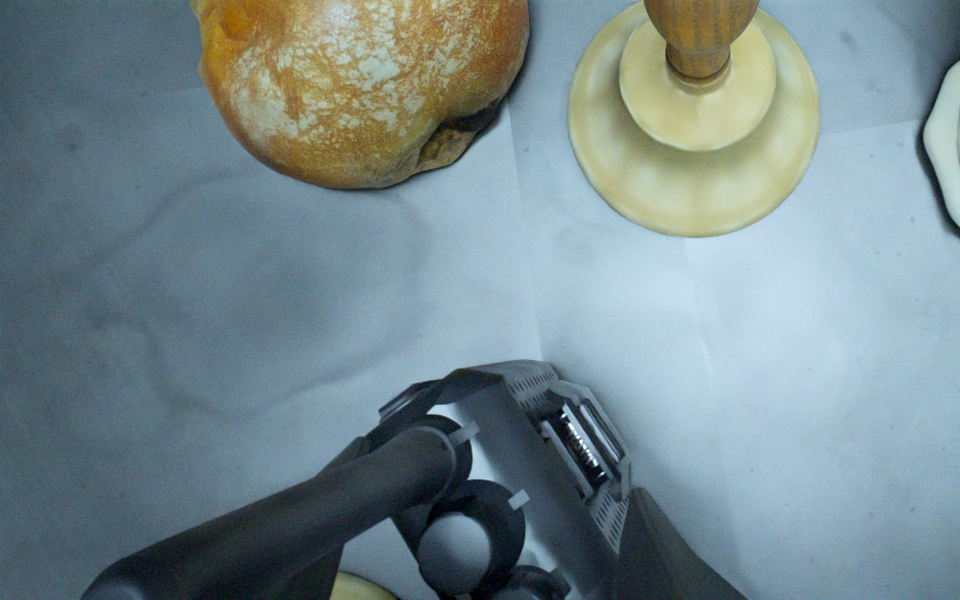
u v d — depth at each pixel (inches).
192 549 3.87
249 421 12.62
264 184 13.35
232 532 4.21
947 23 13.63
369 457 6.44
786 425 12.43
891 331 12.67
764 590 11.98
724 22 8.17
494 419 8.29
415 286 12.97
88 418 12.68
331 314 12.91
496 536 7.36
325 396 12.67
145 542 12.31
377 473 6.16
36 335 12.96
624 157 12.49
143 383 12.77
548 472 8.23
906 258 12.88
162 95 13.69
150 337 12.91
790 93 12.71
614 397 12.57
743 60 11.21
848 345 12.64
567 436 9.23
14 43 13.94
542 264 12.99
